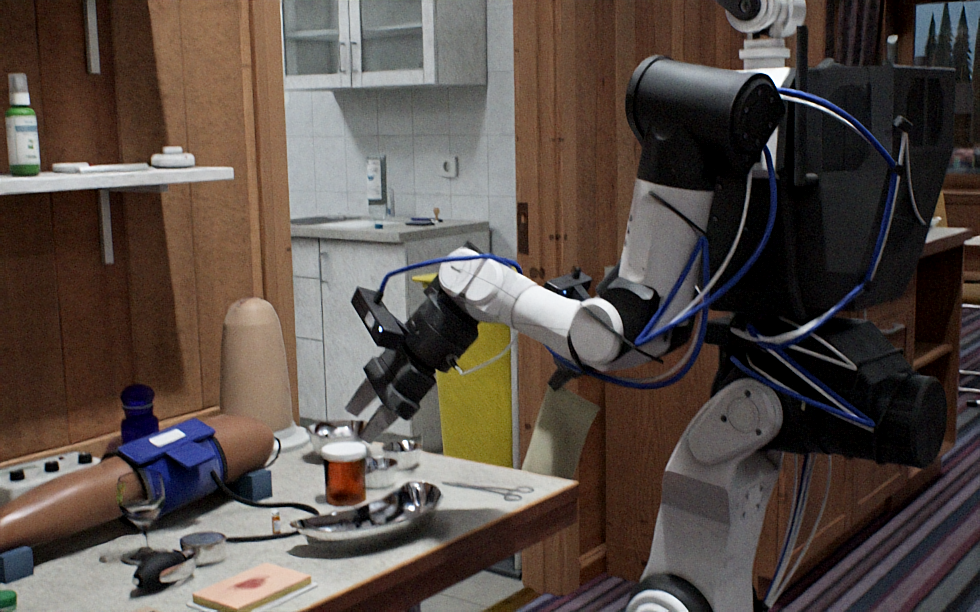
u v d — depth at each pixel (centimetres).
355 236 457.5
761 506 164.9
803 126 135.3
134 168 188.6
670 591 163.2
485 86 483.0
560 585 329.5
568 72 309.5
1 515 152.7
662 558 166.2
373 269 458.0
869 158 134.8
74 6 194.7
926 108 140.0
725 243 146.5
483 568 170.1
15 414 192.0
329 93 534.7
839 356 143.1
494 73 479.5
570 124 312.2
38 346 194.3
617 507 338.5
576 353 145.4
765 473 163.6
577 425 196.2
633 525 336.2
